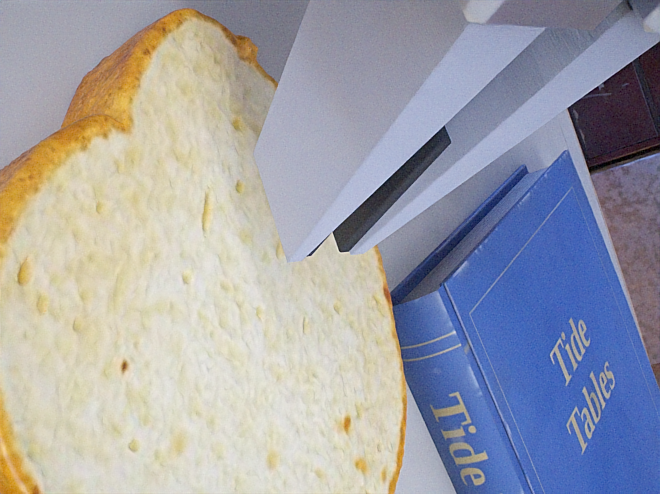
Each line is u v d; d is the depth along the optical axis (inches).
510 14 3.15
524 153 15.50
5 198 5.97
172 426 6.62
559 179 14.03
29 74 7.50
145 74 7.30
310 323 8.22
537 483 10.91
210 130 7.78
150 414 6.49
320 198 5.01
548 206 13.38
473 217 13.10
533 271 12.34
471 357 10.39
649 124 99.07
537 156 15.95
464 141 4.74
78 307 6.22
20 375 5.70
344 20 4.41
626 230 81.61
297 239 5.41
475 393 10.38
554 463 11.42
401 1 3.89
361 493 8.15
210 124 7.80
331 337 8.39
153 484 6.32
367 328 8.88
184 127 7.53
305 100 4.99
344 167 4.67
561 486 11.42
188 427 6.73
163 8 9.07
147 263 6.84
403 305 10.28
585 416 12.56
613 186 81.69
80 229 6.42
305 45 4.87
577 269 13.67
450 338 10.26
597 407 12.99
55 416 5.82
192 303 7.09
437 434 10.78
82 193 6.50
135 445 6.31
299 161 5.20
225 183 7.75
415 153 4.98
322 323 8.35
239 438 7.13
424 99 3.99
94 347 6.25
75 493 5.80
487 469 10.58
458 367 10.32
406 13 3.87
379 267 9.32
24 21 7.59
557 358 12.27
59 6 7.95
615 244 82.35
